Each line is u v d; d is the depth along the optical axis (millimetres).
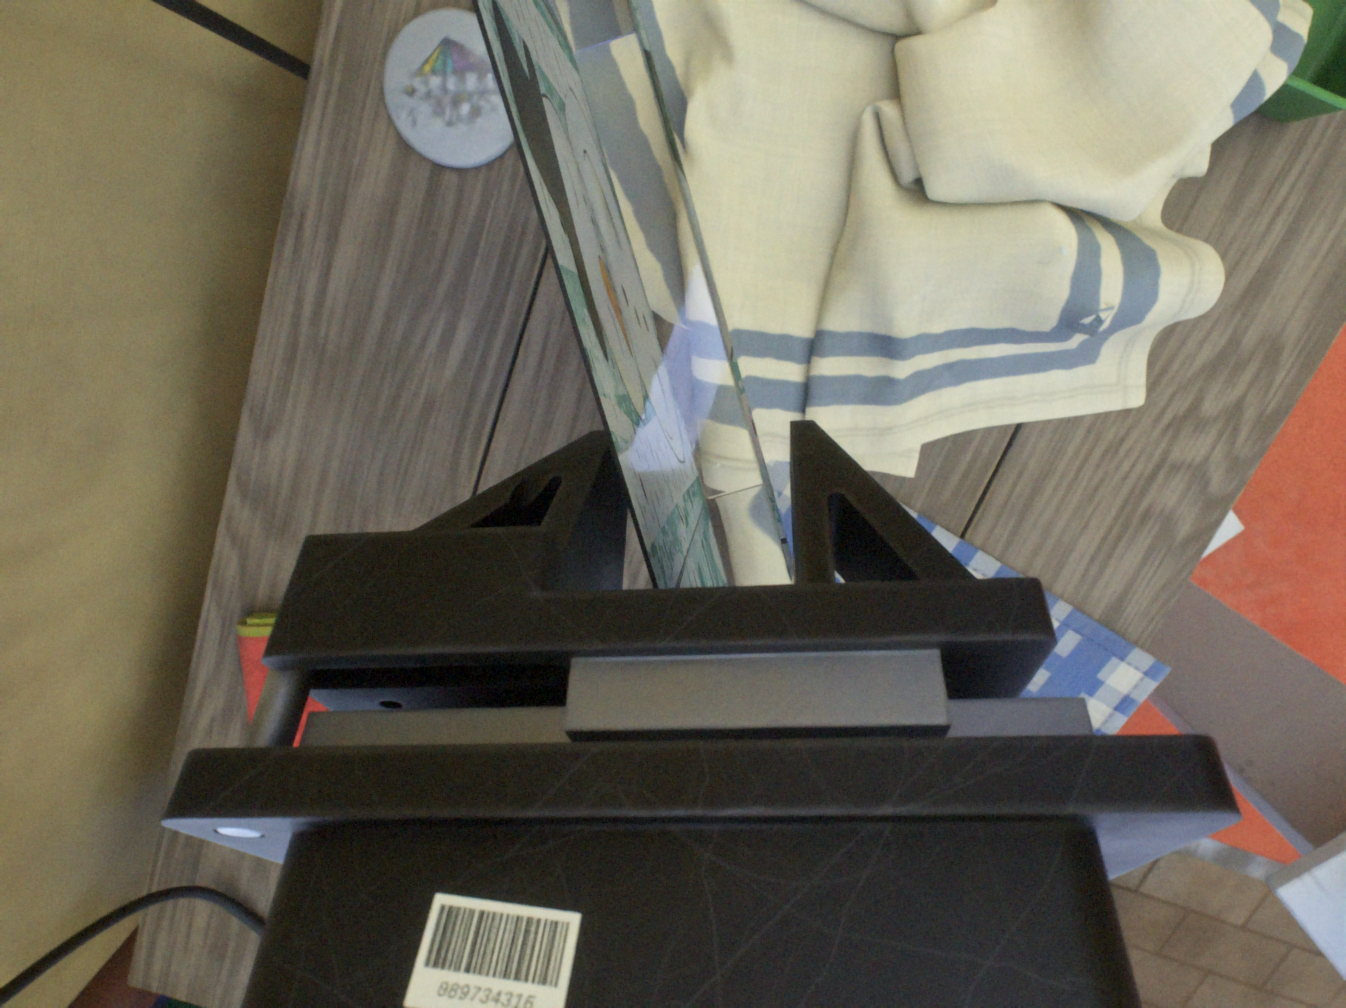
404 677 94
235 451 351
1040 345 311
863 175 293
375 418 345
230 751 80
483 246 323
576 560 104
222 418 400
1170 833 75
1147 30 257
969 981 66
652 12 291
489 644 84
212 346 369
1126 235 289
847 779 72
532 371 338
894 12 282
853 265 302
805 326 323
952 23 270
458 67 297
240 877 423
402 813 75
